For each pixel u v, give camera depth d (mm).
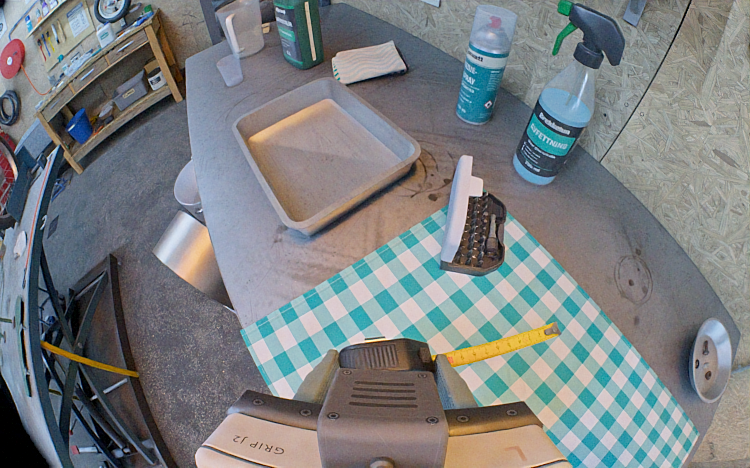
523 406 85
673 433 172
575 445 197
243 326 267
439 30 615
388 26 726
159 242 815
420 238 347
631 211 390
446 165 419
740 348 234
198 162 402
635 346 263
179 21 1781
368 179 392
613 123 394
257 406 73
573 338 276
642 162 375
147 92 1715
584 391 236
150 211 1290
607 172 438
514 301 304
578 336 277
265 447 53
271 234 338
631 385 231
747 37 127
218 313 1030
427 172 409
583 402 228
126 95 1533
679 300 295
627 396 223
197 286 801
